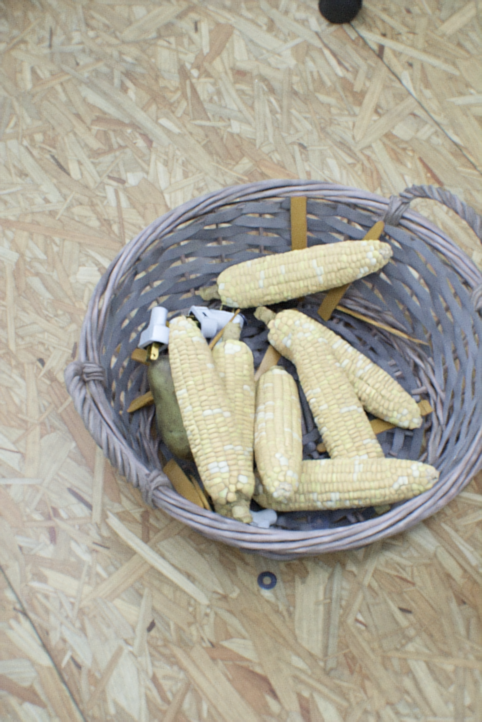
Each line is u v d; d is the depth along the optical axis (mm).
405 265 1380
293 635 1275
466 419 1300
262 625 1279
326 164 1565
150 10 1685
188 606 1287
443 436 1341
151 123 1591
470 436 1245
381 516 1303
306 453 1347
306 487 1264
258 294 1377
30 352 1428
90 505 1339
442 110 1610
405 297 1395
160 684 1248
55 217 1518
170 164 1560
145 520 1332
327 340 1357
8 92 1611
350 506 1266
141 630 1274
